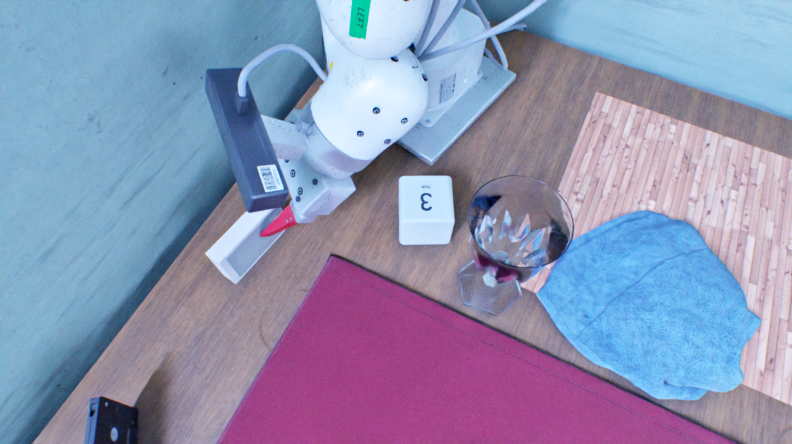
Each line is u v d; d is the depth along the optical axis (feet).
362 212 1.912
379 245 1.844
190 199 1.862
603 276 1.773
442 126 2.073
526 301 1.749
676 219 1.847
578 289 1.752
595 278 1.776
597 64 2.321
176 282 1.760
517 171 2.018
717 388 1.533
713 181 2.009
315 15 2.154
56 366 1.568
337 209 1.916
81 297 1.547
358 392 1.575
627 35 2.414
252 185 1.160
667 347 1.554
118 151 1.449
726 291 1.595
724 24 2.169
